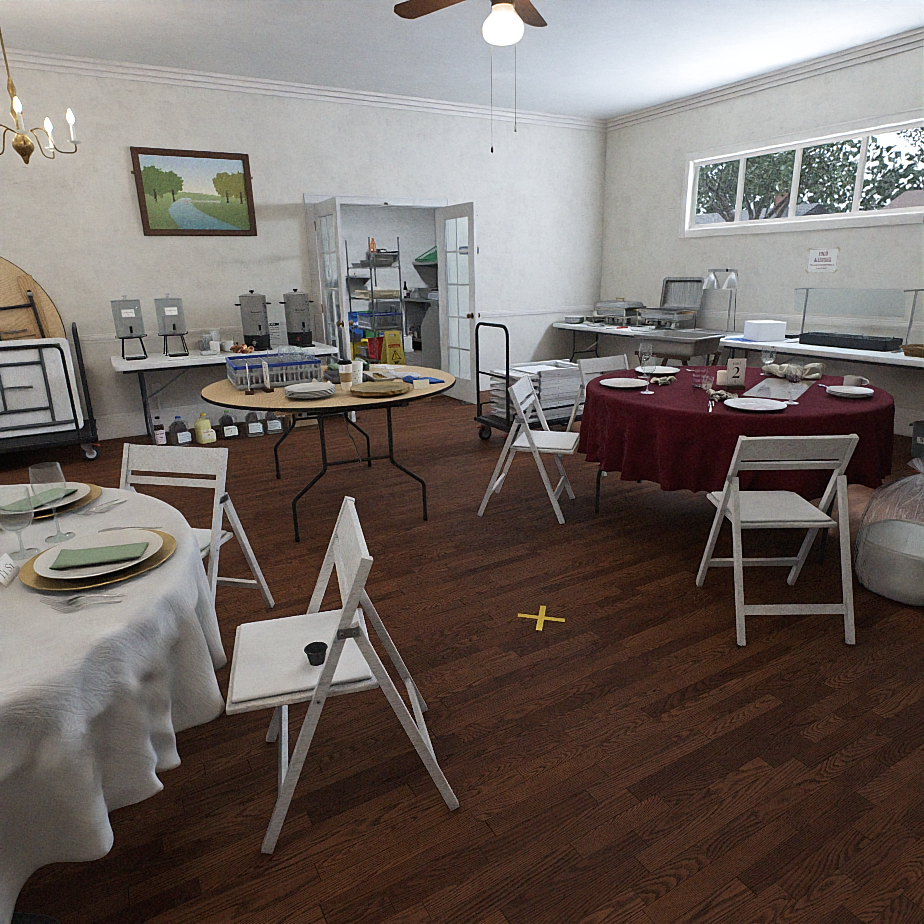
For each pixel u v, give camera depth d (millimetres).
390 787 1837
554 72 5653
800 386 3508
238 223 5898
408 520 3780
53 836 1162
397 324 9112
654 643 2506
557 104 6780
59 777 1124
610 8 4264
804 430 2806
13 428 4990
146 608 1326
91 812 1170
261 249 6064
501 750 1969
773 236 6088
